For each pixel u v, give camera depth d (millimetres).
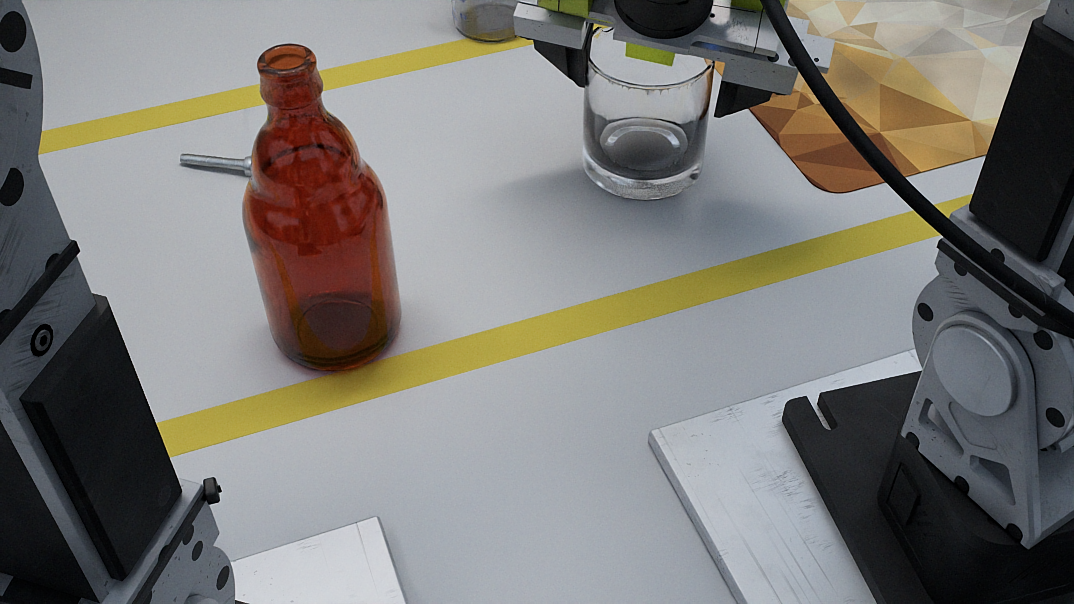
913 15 955
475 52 926
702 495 620
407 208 798
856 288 741
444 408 676
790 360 699
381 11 969
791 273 750
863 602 576
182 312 731
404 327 721
